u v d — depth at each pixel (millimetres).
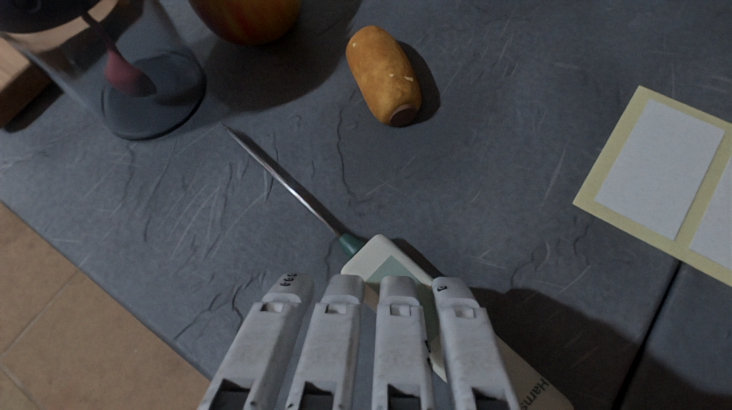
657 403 197
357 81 267
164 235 252
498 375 114
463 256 231
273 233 246
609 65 268
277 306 147
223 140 273
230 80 291
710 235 221
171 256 246
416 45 287
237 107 282
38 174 276
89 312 1163
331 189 253
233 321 229
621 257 223
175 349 228
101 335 1136
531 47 278
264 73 290
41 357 1128
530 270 225
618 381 202
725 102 251
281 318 138
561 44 277
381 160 257
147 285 241
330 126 270
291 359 219
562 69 270
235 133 264
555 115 258
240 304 232
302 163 261
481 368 117
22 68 280
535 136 254
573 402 200
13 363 1129
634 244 225
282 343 128
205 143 273
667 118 248
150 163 271
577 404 200
